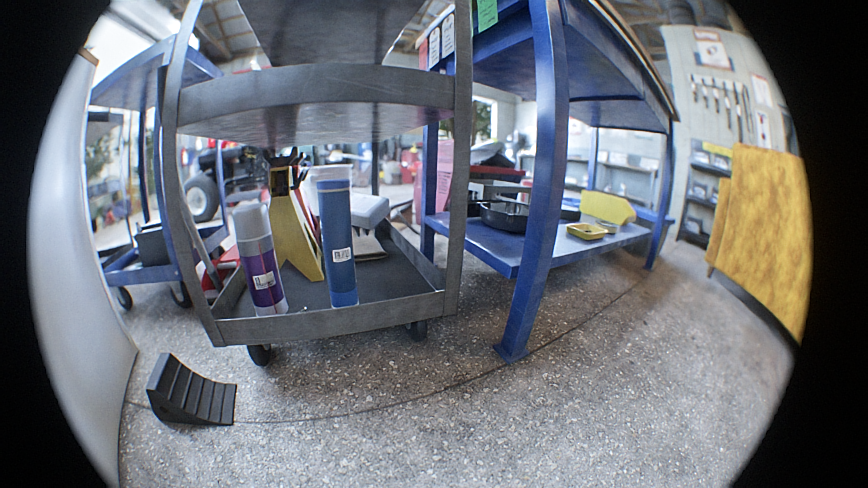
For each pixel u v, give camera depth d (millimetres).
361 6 357
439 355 472
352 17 403
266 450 219
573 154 4793
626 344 429
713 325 350
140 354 259
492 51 424
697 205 1241
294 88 215
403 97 268
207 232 772
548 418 299
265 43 426
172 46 200
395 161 3899
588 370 384
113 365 135
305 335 331
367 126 458
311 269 502
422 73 264
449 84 282
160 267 396
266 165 1752
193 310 496
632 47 271
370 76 243
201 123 187
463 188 343
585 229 718
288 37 435
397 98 266
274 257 358
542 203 344
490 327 559
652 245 812
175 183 184
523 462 230
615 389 315
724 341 258
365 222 803
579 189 5242
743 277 354
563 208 911
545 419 298
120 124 329
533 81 573
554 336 507
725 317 347
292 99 220
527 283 394
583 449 220
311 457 232
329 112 295
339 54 627
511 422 306
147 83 258
